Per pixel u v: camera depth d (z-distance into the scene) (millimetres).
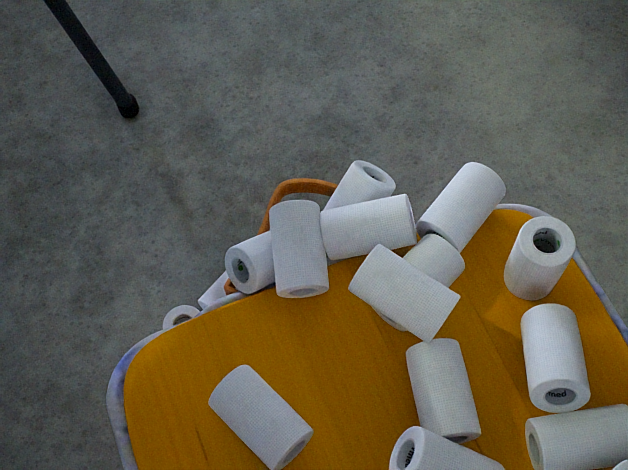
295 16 1164
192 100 1108
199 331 709
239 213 1028
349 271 728
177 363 698
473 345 693
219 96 1109
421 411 639
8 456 907
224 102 1104
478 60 1116
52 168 1070
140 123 1095
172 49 1148
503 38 1131
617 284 964
